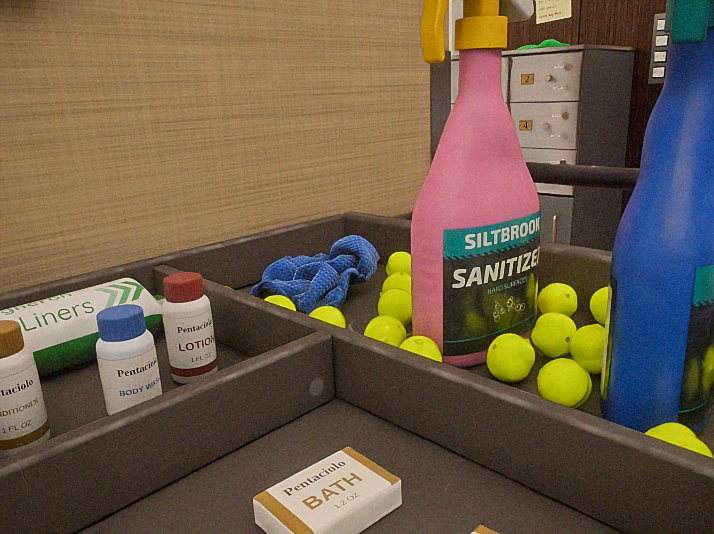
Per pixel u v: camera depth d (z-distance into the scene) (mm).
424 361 319
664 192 288
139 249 573
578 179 714
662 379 298
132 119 546
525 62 2079
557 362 343
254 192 657
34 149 493
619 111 2216
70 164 515
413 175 845
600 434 250
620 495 249
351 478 273
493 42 367
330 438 332
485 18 362
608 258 478
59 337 406
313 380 356
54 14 486
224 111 612
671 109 296
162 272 510
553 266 513
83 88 512
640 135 2279
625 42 2239
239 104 624
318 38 682
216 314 459
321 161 718
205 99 595
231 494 289
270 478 300
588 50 1957
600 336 380
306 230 643
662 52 2142
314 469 281
